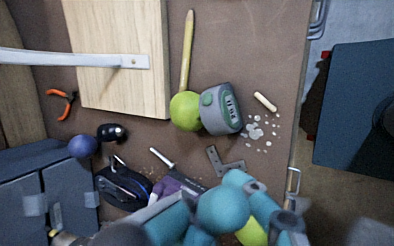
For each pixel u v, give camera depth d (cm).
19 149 57.3
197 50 37.1
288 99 32.4
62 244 30.8
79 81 50.2
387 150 79.1
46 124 64.1
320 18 40.8
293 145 85.7
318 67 107.5
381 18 95.3
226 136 38.6
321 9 40.5
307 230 130.6
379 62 74.3
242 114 36.2
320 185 120.8
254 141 36.5
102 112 52.2
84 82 49.5
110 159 51.5
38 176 48.6
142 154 49.6
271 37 31.5
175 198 13.0
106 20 42.1
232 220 11.4
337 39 101.8
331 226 123.9
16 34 57.3
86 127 56.4
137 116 47.4
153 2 36.6
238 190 12.3
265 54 32.4
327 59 105.2
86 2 43.2
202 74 37.8
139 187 47.9
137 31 39.5
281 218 15.0
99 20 42.9
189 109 33.4
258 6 31.3
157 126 45.5
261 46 32.4
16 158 52.5
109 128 47.2
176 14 37.3
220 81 36.6
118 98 46.0
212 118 30.9
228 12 33.3
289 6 29.6
